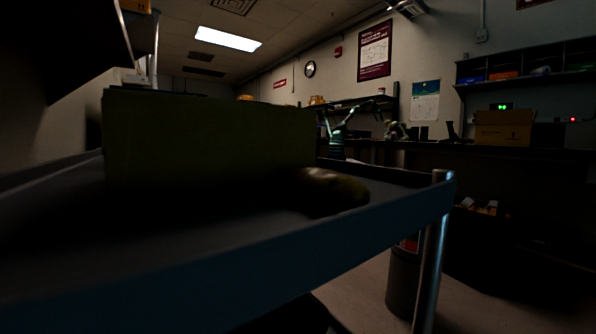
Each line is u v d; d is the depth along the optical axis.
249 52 4.336
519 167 1.602
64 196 0.192
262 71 5.435
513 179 1.637
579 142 1.313
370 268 1.397
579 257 1.128
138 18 1.316
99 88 1.013
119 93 0.170
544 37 1.418
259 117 0.247
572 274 1.248
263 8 2.772
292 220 0.160
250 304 0.085
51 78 0.500
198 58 4.643
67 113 0.628
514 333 0.861
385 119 2.612
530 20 1.472
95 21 0.346
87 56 0.510
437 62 2.077
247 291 0.084
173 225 0.143
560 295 1.071
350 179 0.175
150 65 2.776
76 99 0.706
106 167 0.170
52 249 0.102
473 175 1.877
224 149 0.228
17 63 0.371
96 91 0.960
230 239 0.128
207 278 0.073
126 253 0.105
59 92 0.514
